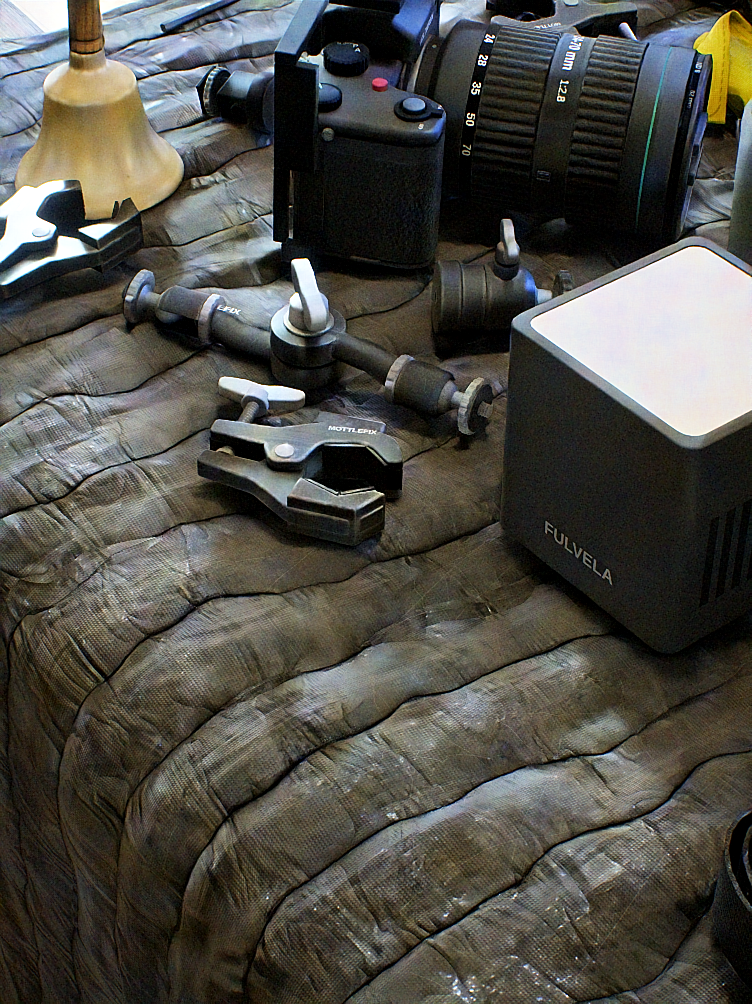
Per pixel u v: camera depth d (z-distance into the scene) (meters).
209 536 0.884
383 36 0.996
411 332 0.985
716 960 0.713
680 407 0.777
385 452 0.884
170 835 0.800
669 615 0.809
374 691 0.811
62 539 0.890
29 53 1.181
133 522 0.890
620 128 0.981
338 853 0.766
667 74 0.985
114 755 0.830
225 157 1.094
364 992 0.730
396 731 0.800
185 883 0.797
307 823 0.773
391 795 0.778
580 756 0.790
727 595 0.823
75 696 0.851
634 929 0.727
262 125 1.099
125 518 0.892
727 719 0.798
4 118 1.131
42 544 0.890
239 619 0.843
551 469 0.830
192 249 1.037
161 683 0.829
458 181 1.016
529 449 0.837
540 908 0.733
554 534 0.846
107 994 0.915
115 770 0.831
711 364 0.797
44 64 1.173
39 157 1.059
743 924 0.685
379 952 0.736
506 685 0.816
